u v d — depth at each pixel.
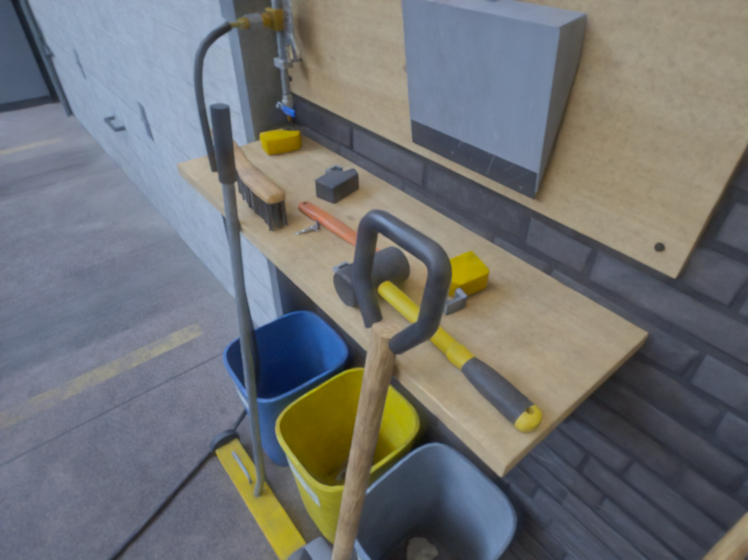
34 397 1.639
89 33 2.173
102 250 2.314
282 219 0.813
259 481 1.281
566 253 0.678
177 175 1.955
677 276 0.550
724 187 0.475
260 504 1.296
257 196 0.798
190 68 1.359
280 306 1.441
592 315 0.646
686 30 0.447
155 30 1.462
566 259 0.682
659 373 0.640
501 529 1.017
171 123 1.725
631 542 0.816
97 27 2.008
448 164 0.764
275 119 1.106
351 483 0.682
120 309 1.988
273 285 1.413
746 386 0.554
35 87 3.772
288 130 1.084
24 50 3.617
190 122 1.552
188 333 1.882
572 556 0.961
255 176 0.819
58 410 1.598
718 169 0.472
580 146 0.576
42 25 3.147
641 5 0.467
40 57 3.946
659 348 0.623
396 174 0.918
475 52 0.579
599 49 0.514
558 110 0.556
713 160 0.472
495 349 0.597
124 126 2.378
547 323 0.634
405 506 1.180
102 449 1.488
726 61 0.433
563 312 0.651
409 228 0.464
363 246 0.518
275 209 0.781
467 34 0.574
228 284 2.015
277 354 1.474
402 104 0.793
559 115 0.563
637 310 0.628
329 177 0.879
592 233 0.610
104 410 1.600
